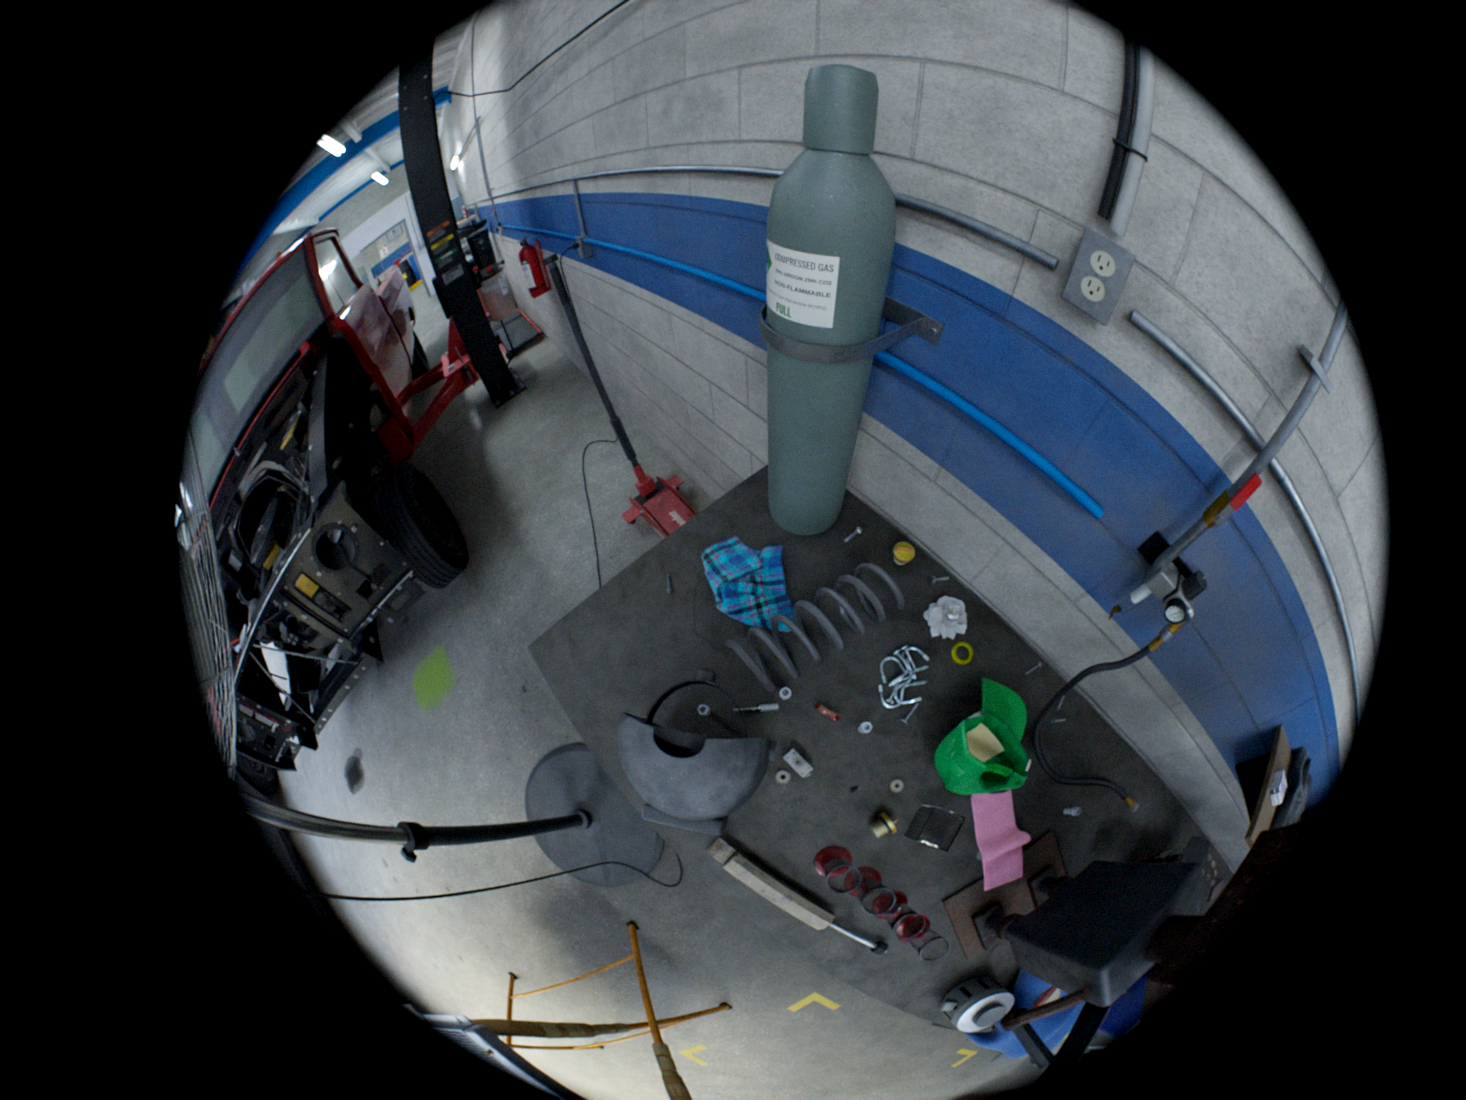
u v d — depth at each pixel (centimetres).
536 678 152.7
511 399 254.0
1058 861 53.1
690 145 61.3
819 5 17.4
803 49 28.4
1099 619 64.3
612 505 202.3
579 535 192.4
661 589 90.9
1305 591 17.8
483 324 201.5
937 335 59.7
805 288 46.5
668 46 35.1
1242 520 29.0
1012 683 79.5
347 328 80.5
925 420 74.9
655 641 84.4
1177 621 40.4
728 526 100.1
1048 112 18.6
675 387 154.8
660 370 155.7
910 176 41.4
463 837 50.5
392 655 145.9
